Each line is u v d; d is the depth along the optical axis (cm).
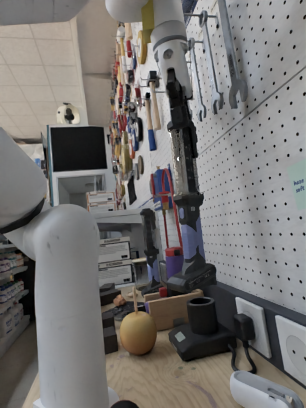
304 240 36.9
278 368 40.9
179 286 42.8
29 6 35.6
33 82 471.0
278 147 40.3
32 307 363.4
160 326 62.3
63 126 394.0
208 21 59.0
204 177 68.9
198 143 70.8
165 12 46.8
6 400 185.8
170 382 41.0
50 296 32.8
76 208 35.7
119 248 126.7
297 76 35.5
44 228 33.1
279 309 41.1
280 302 43.2
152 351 52.2
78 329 32.9
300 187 36.6
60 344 32.0
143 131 145.5
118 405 27.9
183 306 64.2
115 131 278.0
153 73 102.9
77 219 34.6
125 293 105.0
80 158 391.9
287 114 37.9
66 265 33.3
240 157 51.1
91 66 252.9
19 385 203.7
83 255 34.7
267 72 41.3
